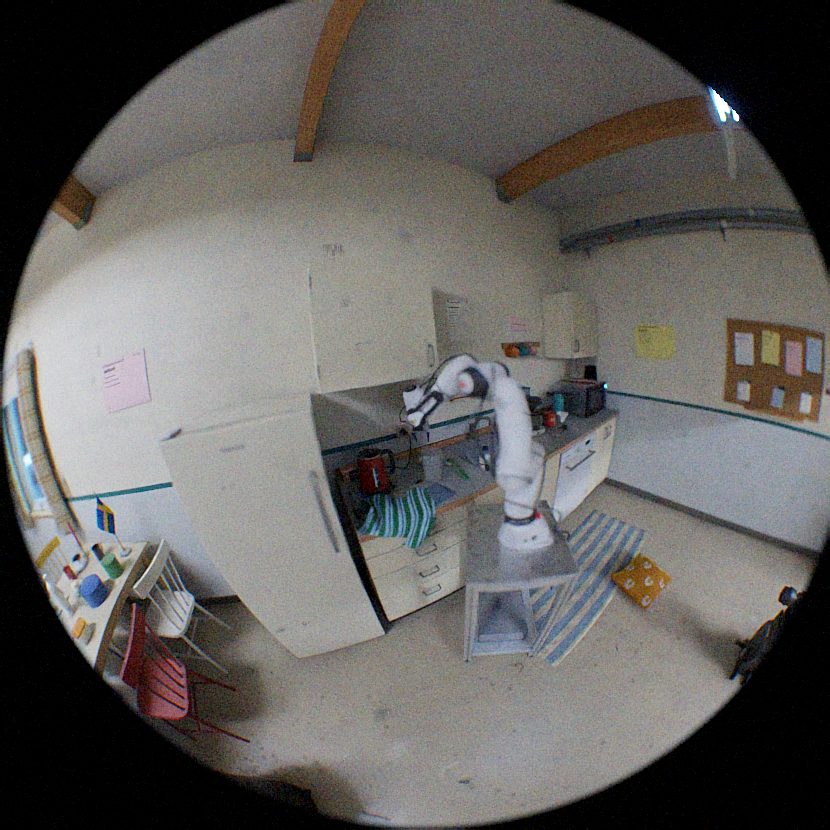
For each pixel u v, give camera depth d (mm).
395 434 1544
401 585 1048
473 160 1324
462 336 1669
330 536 747
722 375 1014
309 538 767
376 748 320
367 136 982
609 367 2079
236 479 622
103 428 586
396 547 992
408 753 303
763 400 642
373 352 1070
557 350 1999
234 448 612
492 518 977
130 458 716
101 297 457
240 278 957
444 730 436
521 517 765
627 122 446
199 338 904
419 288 1121
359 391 1392
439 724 474
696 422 1294
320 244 1126
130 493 706
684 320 1258
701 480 1230
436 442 1684
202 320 895
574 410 2031
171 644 469
